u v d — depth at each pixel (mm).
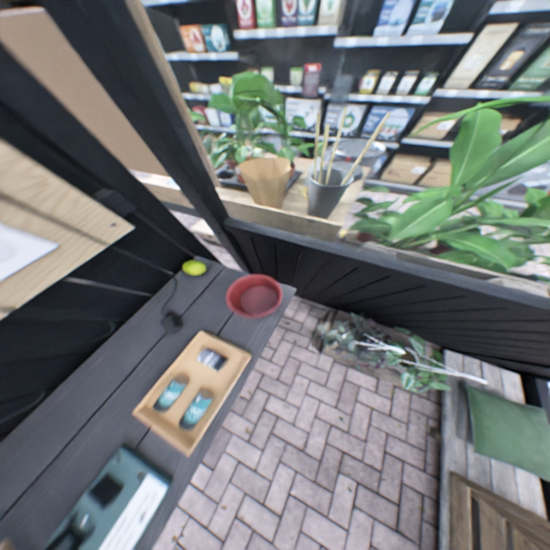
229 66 1807
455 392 914
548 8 883
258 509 773
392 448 867
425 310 619
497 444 714
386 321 1014
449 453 788
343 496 785
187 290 434
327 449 873
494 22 1111
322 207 619
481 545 587
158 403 277
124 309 408
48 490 250
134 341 367
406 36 1104
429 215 696
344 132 1765
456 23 1159
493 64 1117
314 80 1439
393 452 858
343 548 708
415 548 702
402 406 958
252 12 1267
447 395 908
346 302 936
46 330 289
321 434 905
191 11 1543
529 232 728
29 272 208
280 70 1693
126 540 215
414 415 935
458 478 721
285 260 664
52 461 269
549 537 569
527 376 930
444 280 389
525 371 922
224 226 543
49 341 301
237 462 859
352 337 766
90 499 236
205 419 286
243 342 357
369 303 794
